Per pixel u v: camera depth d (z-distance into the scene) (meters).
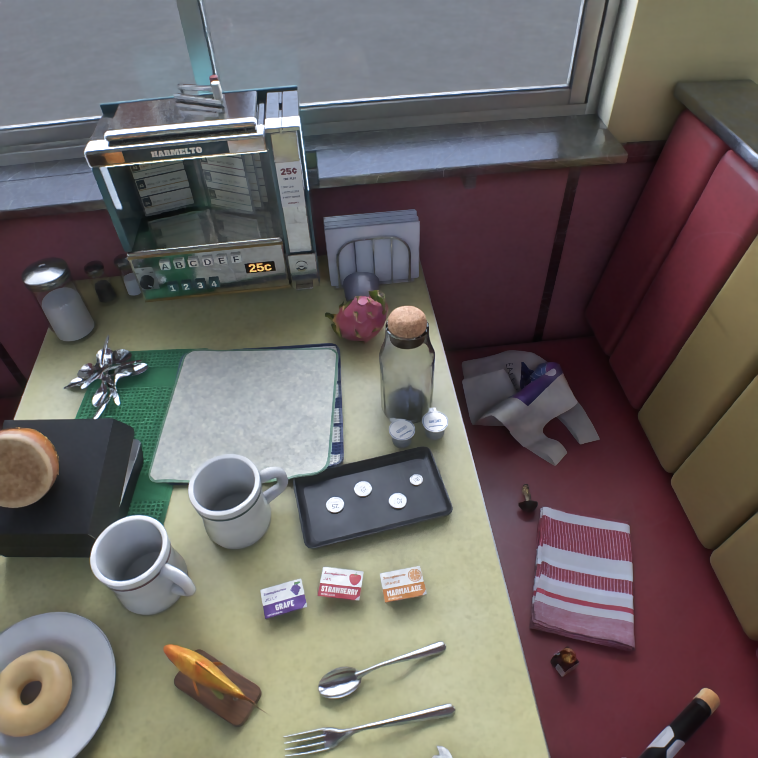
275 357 0.994
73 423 0.770
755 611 0.862
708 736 0.852
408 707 0.638
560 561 1.037
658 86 1.013
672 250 1.058
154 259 0.968
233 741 0.620
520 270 1.284
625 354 1.206
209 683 0.596
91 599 0.729
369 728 0.613
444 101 1.057
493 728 0.621
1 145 1.045
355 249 1.059
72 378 0.985
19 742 0.613
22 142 1.047
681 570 1.027
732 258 0.921
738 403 0.904
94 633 0.681
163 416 0.921
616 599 0.985
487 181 1.116
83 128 1.043
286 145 0.853
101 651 0.667
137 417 0.921
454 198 1.135
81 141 1.055
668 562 1.037
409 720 0.622
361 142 1.044
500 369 1.304
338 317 0.993
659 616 0.975
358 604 0.717
